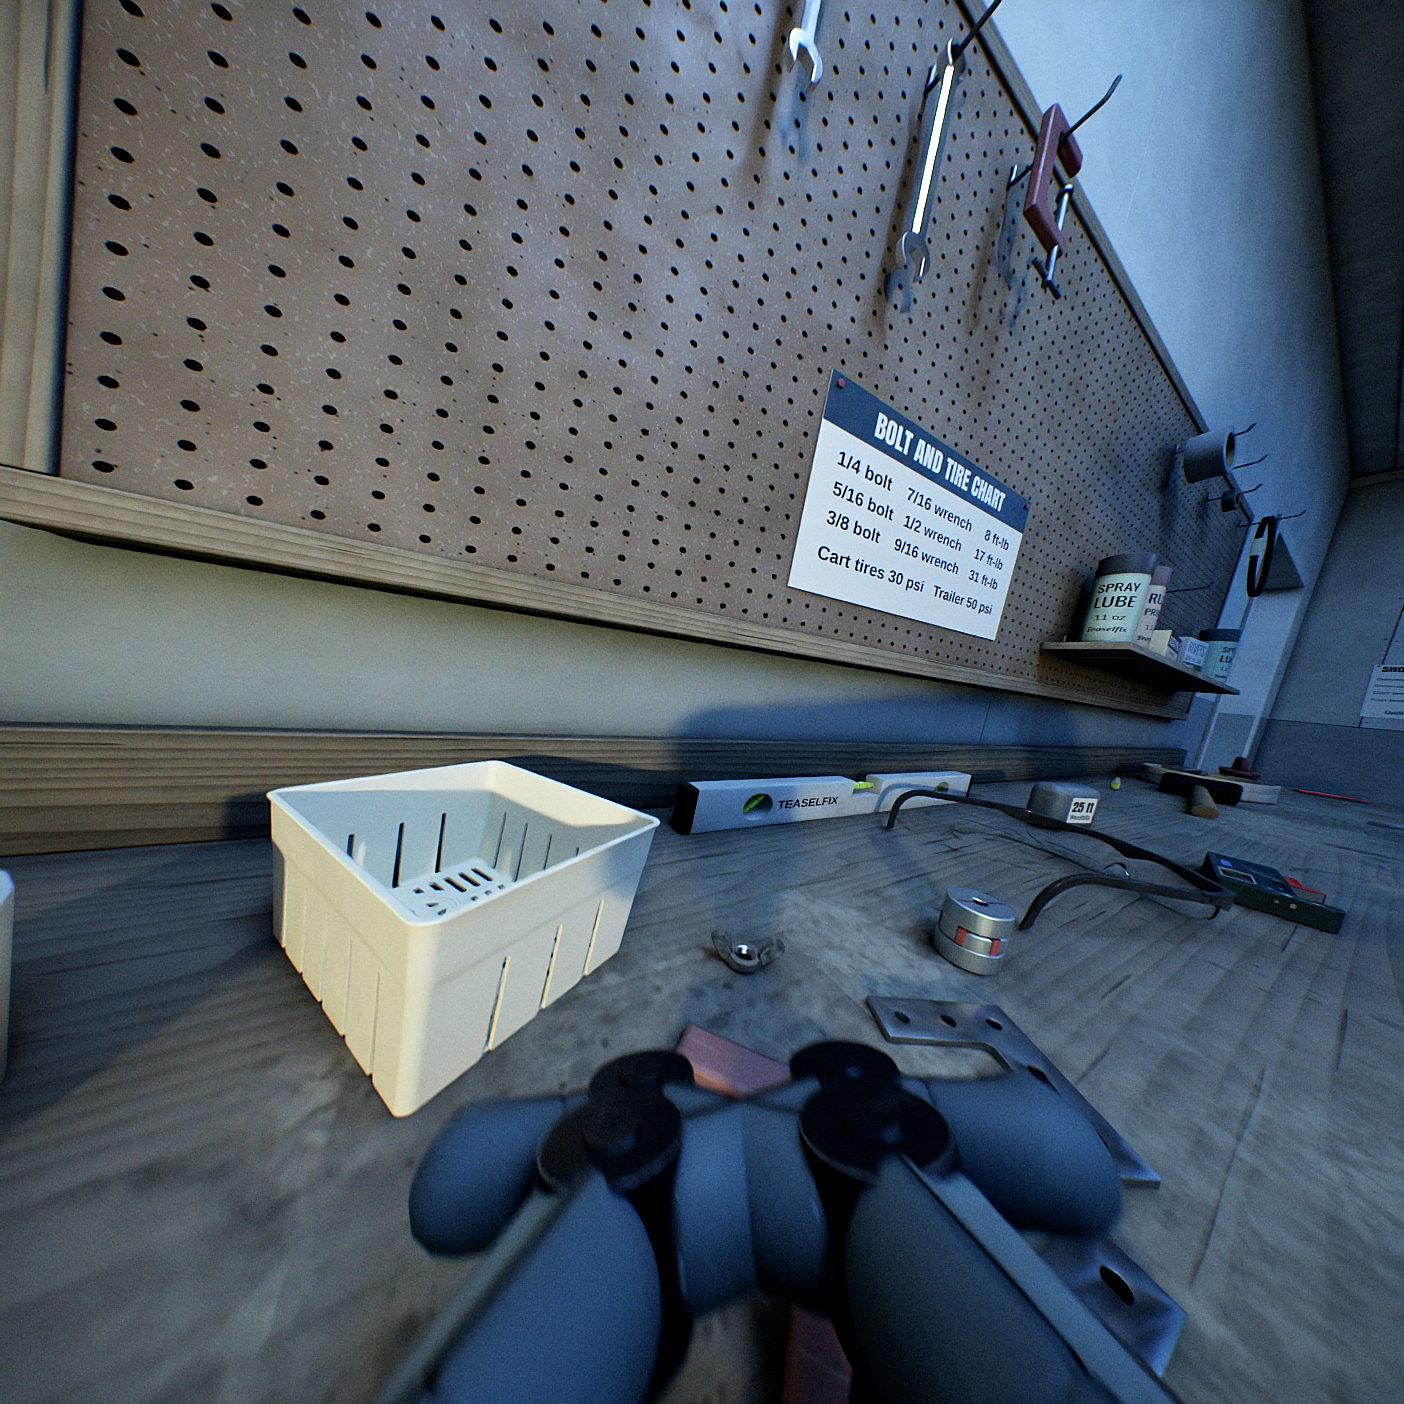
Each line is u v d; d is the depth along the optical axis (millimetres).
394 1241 88
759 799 365
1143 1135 130
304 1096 113
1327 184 1039
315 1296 79
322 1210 91
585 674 343
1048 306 519
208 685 236
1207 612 1150
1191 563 997
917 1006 168
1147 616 680
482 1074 124
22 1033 121
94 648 213
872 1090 52
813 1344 77
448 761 286
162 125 179
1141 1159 119
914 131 371
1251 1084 154
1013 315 488
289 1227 88
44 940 154
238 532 210
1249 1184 119
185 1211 89
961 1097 52
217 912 179
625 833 189
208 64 181
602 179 261
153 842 223
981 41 387
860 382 394
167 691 229
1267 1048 173
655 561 326
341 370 220
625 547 312
